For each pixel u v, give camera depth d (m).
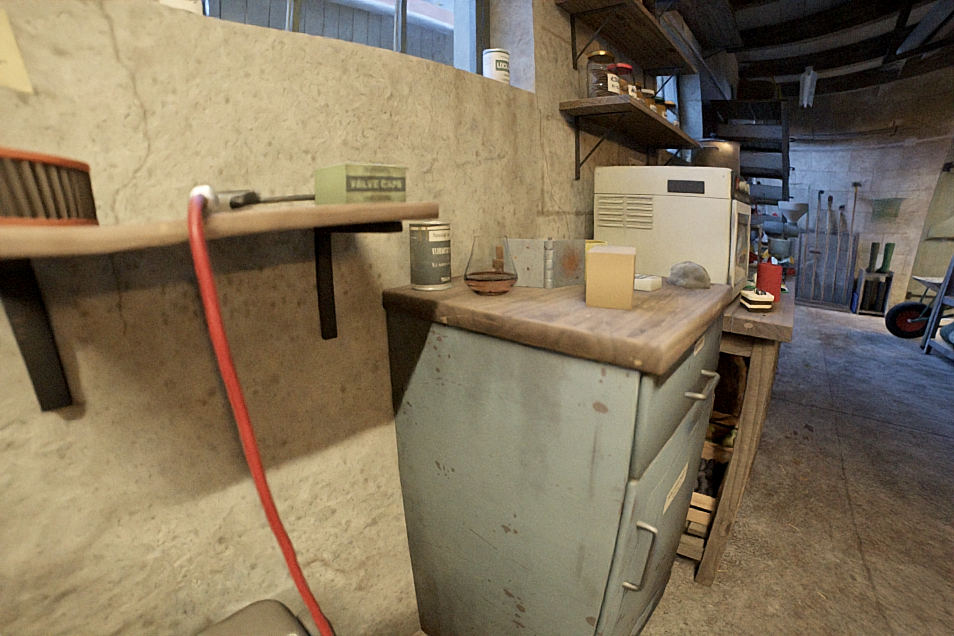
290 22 0.676
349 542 0.768
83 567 0.423
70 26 0.362
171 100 0.438
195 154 0.479
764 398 0.874
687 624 0.906
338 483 0.738
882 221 3.970
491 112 0.914
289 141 0.586
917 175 3.790
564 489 0.563
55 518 0.400
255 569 0.609
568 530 0.569
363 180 0.472
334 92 0.627
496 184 0.960
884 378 2.319
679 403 0.581
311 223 0.401
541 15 1.004
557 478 0.568
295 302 0.639
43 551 0.397
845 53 3.064
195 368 0.522
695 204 0.946
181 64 0.437
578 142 1.198
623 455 0.492
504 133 0.957
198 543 0.530
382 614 0.855
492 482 0.659
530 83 1.028
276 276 0.608
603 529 0.527
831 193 4.390
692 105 2.403
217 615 0.555
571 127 1.173
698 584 1.036
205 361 0.533
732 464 0.947
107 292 0.416
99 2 0.374
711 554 1.003
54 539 0.402
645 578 0.522
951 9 1.979
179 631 0.512
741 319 0.870
